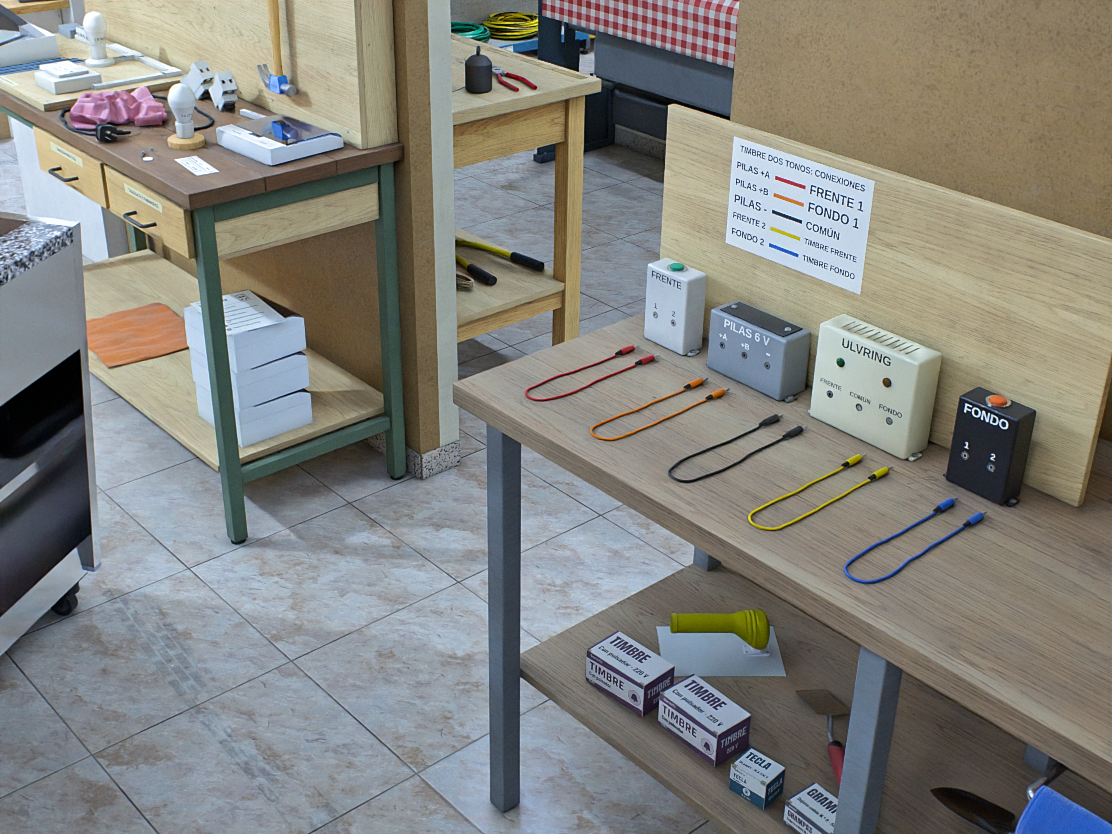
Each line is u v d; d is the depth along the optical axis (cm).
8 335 246.5
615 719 228.1
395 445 345.3
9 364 248.9
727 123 209.1
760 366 208.8
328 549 323.2
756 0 223.9
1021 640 158.4
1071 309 175.0
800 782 216.0
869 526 178.7
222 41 338.9
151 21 364.1
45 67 340.6
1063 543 176.0
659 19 496.1
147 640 292.4
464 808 251.4
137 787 254.7
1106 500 185.3
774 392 208.2
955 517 181.0
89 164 314.8
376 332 345.8
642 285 461.9
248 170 293.9
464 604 305.3
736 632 240.1
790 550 173.6
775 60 224.7
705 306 224.7
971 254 183.6
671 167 220.8
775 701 232.7
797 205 203.6
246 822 247.5
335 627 297.4
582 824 248.4
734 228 214.5
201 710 273.4
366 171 309.5
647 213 521.8
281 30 316.8
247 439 323.9
